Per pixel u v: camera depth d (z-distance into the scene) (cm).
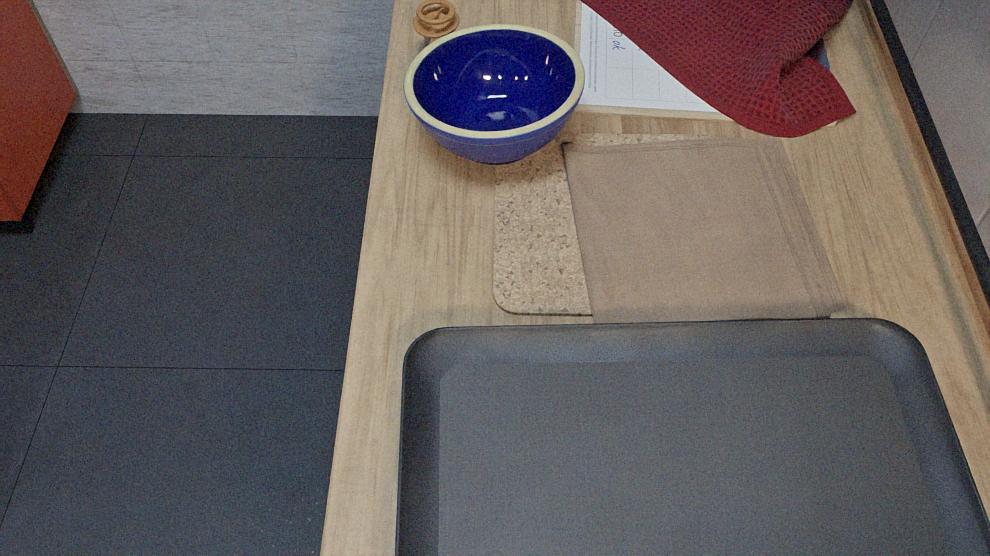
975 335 64.4
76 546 156.0
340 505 56.7
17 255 195.1
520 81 76.8
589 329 59.7
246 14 196.7
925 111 70.5
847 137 76.6
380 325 65.0
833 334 59.9
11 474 164.2
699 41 83.4
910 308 65.8
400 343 64.1
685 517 52.7
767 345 59.7
